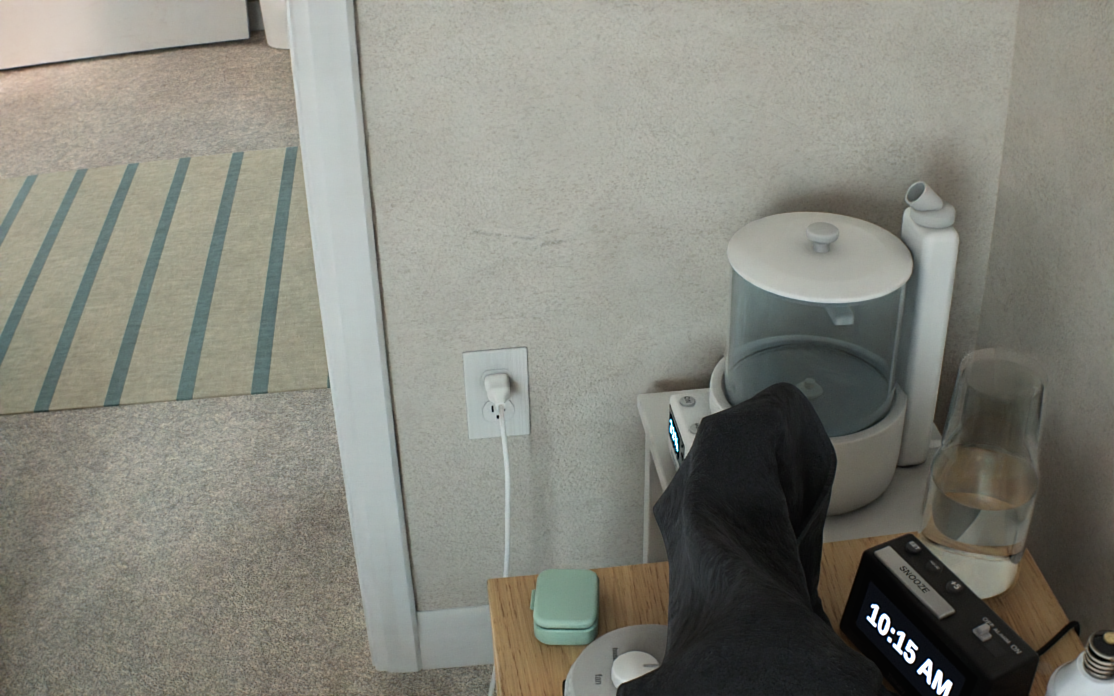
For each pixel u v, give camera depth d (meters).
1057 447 1.299
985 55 1.309
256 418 2.136
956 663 0.823
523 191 1.335
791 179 1.362
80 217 2.810
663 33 1.263
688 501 0.847
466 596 1.609
